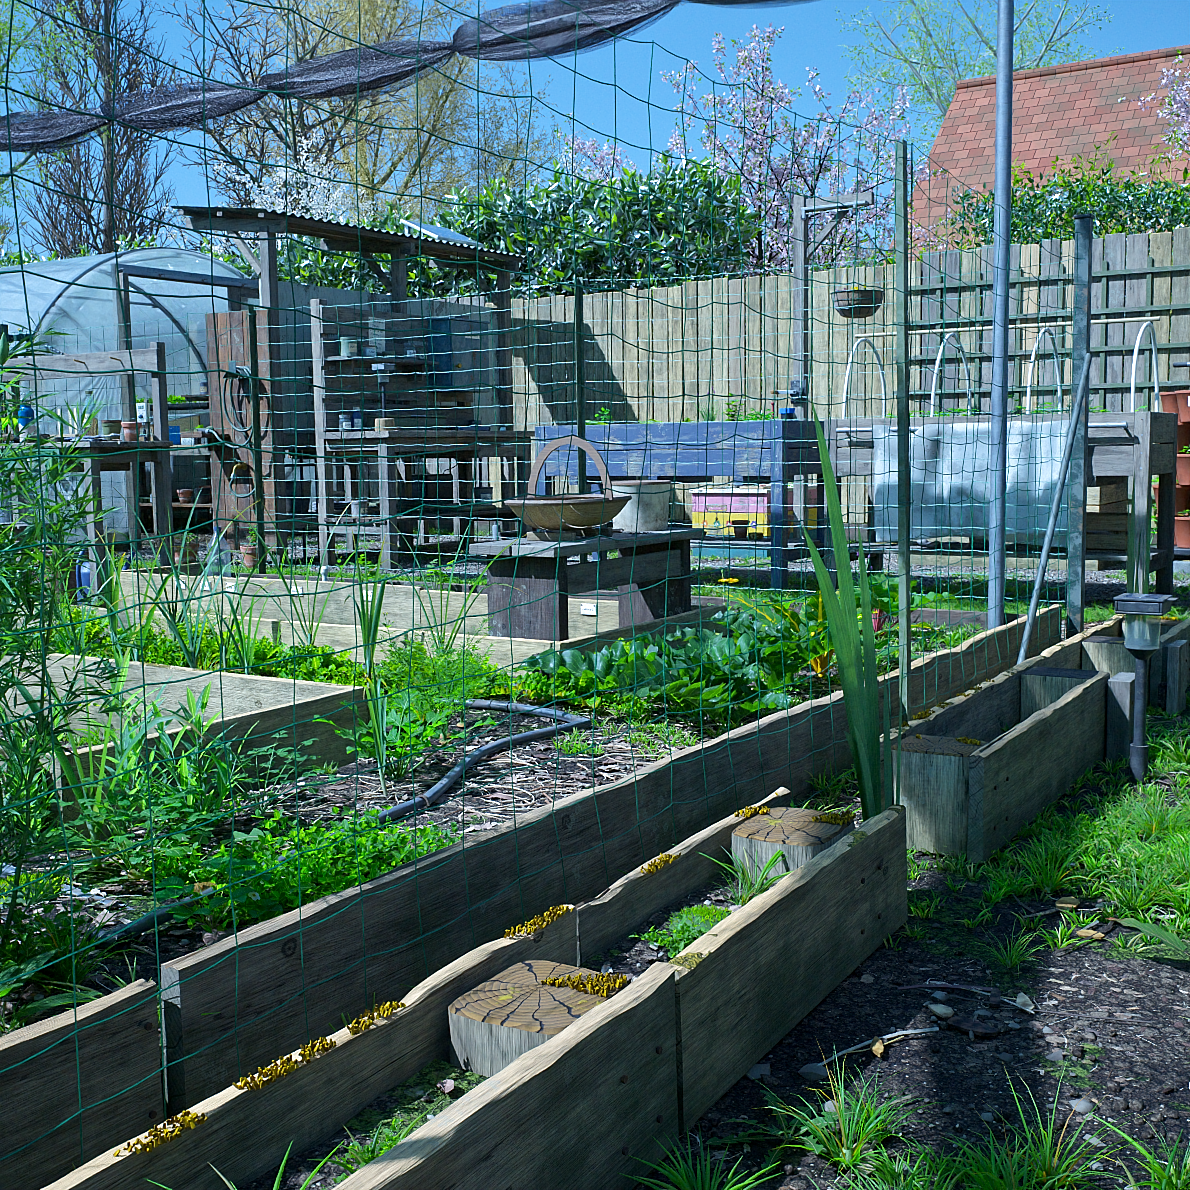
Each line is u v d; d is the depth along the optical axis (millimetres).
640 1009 1310
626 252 10710
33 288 11942
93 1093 1296
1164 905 2104
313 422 8510
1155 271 8076
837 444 6077
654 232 11129
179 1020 1373
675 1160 1378
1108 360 8290
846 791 2691
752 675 2856
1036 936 1983
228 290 10527
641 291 9973
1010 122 4180
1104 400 8324
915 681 3170
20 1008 1462
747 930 1536
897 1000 1765
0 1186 1215
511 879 1842
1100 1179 1325
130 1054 1332
